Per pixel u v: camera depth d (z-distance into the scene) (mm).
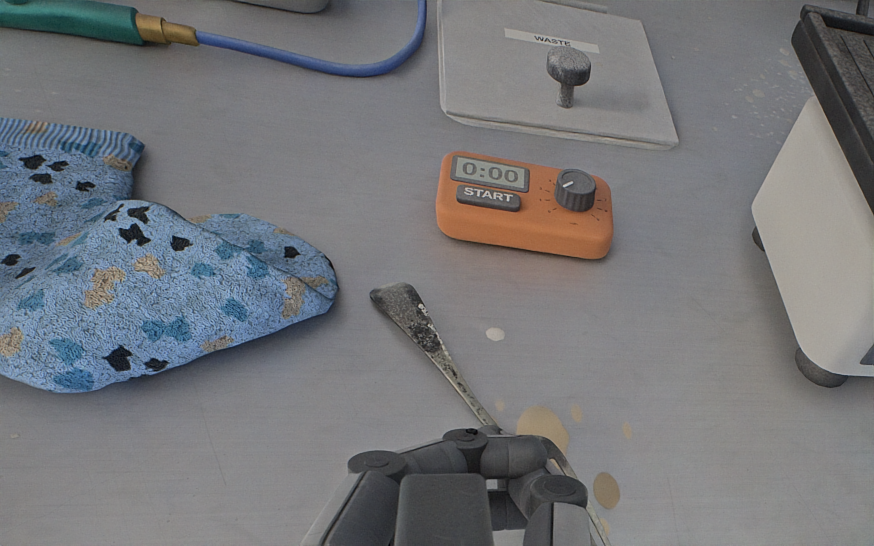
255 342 263
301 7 379
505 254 323
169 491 225
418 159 344
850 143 257
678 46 475
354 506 133
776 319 346
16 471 217
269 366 259
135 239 233
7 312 219
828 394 326
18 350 214
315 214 307
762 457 295
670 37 479
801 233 312
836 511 289
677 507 271
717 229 374
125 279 228
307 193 312
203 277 237
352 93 359
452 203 305
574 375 294
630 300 327
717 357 321
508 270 318
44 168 272
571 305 316
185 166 303
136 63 330
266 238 280
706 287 346
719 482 282
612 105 404
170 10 358
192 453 234
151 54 336
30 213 259
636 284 334
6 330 216
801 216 312
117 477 223
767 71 487
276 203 305
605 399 291
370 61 378
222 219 280
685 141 413
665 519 266
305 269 278
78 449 225
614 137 392
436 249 314
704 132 424
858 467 306
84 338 219
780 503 284
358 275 294
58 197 266
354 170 328
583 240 319
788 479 292
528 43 417
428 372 276
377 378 268
